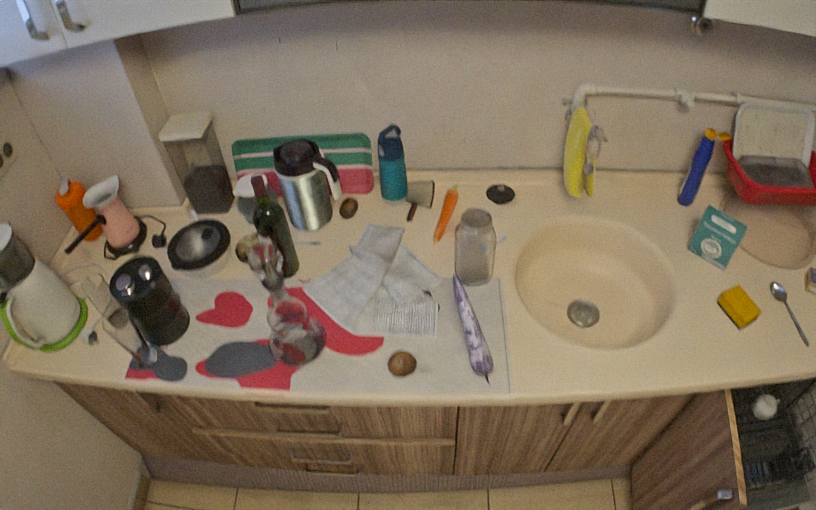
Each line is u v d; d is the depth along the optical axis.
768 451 1.350
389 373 1.041
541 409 1.182
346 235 1.321
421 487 1.641
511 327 1.105
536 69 1.184
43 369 1.050
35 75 1.039
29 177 1.160
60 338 1.083
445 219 1.310
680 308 1.109
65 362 1.067
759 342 1.024
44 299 1.012
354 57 1.175
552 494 1.640
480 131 1.332
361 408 1.167
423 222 1.341
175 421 1.347
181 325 1.106
